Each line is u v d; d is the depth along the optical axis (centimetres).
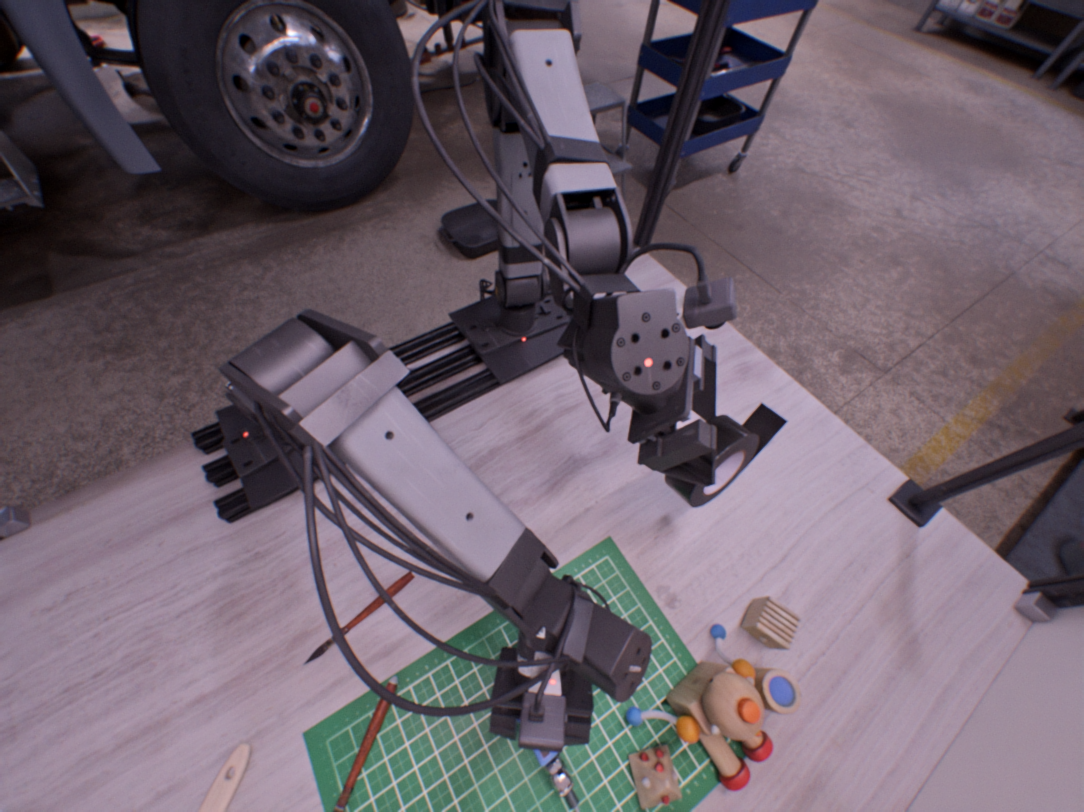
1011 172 297.7
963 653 58.0
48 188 218.8
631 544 62.7
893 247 242.1
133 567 56.6
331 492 25.1
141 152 157.2
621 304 27.9
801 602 60.0
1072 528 138.2
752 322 203.0
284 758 47.6
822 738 51.9
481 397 74.3
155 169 162.9
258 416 29.7
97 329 174.9
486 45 41.2
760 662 55.8
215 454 65.5
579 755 49.3
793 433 74.8
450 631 55.2
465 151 263.9
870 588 61.7
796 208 256.0
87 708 48.6
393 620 55.4
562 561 60.7
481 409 73.0
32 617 52.9
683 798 47.9
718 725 43.0
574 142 35.4
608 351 28.9
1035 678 52.4
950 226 257.3
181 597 55.1
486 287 79.5
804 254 233.2
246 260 201.5
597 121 295.3
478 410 72.8
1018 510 160.5
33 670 50.1
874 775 50.4
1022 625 60.5
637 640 35.7
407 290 198.4
